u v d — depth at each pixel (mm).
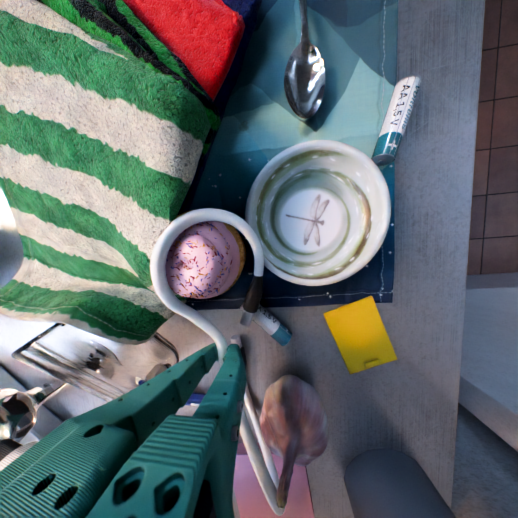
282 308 139
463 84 108
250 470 151
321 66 107
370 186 104
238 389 71
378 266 127
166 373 83
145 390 72
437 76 109
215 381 75
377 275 127
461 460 229
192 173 78
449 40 106
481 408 206
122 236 88
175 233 79
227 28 91
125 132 75
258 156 126
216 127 96
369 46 110
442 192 117
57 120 81
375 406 141
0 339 176
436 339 129
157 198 74
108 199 89
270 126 122
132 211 80
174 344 154
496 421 192
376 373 138
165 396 73
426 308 127
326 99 117
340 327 133
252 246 102
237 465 152
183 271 86
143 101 65
